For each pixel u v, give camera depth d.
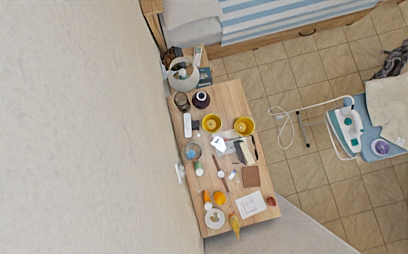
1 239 0.117
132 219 0.296
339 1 1.517
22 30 0.178
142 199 0.357
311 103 1.956
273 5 1.509
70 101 0.221
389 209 1.850
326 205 1.855
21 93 0.159
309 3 1.509
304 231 0.915
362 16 1.890
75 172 0.198
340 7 1.596
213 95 1.102
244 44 1.796
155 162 0.517
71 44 0.256
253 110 1.950
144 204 0.360
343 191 1.868
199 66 1.471
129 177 0.326
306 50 2.012
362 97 1.069
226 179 1.055
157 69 1.085
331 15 1.671
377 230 1.831
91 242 0.194
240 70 1.995
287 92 1.968
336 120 1.019
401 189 1.871
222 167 1.061
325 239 0.823
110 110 0.322
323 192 1.868
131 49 0.588
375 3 1.675
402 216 1.843
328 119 1.066
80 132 0.224
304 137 1.907
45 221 0.150
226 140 1.076
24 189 0.140
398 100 1.049
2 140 0.134
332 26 1.936
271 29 1.636
